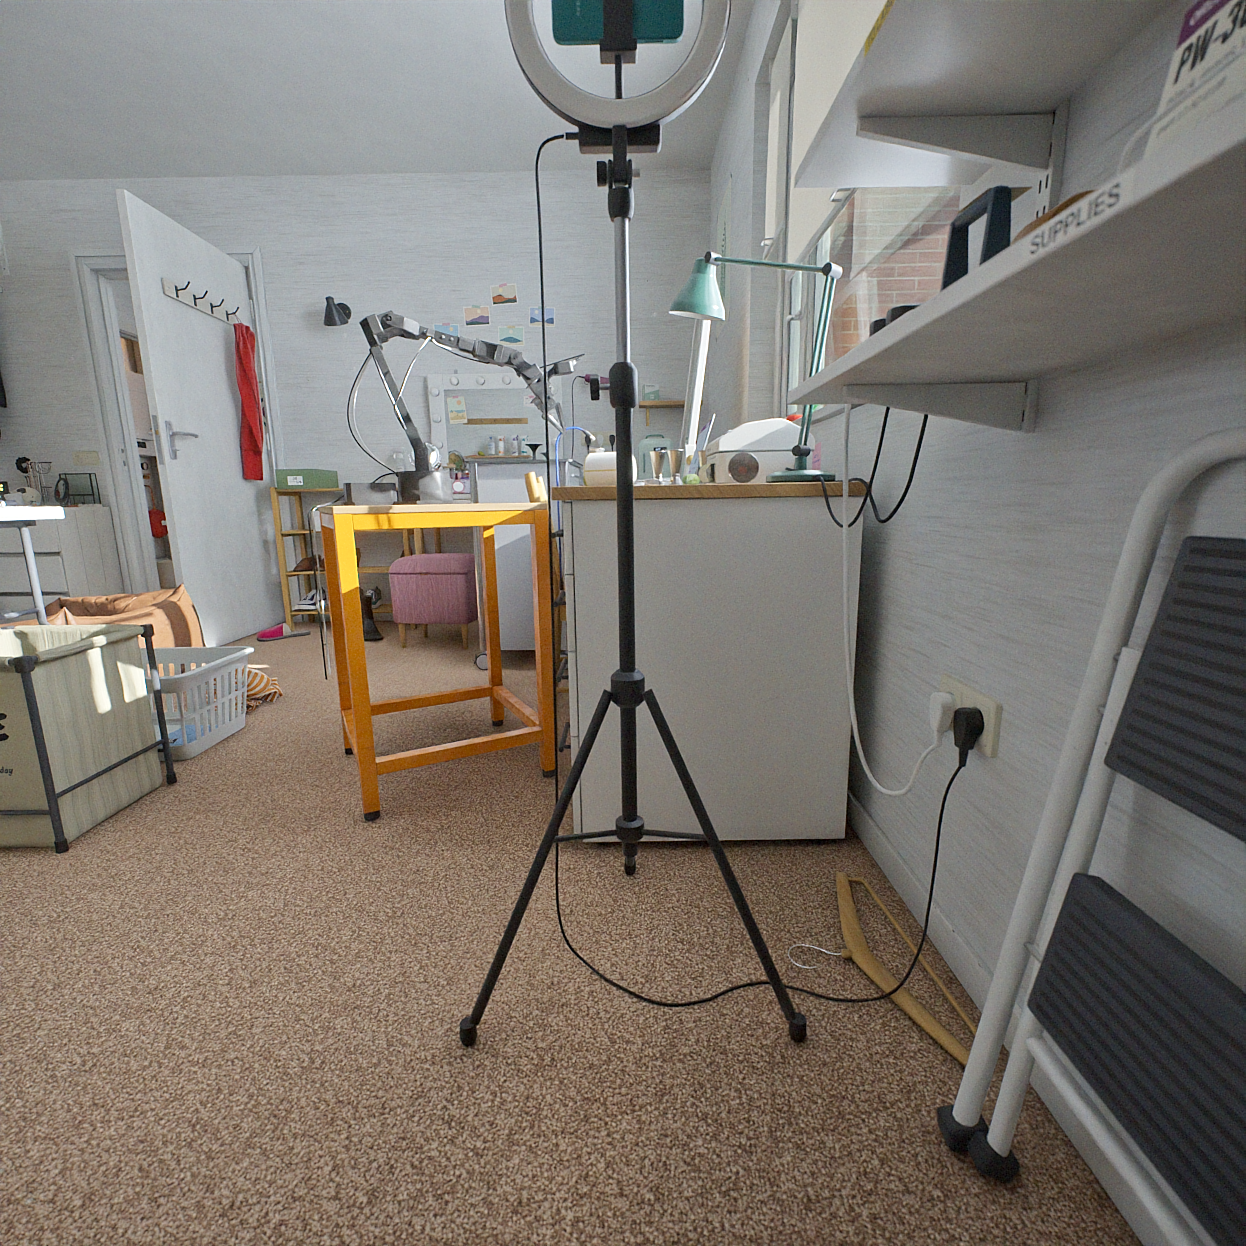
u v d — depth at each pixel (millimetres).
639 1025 866
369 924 1083
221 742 1928
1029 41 590
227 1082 791
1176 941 495
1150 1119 470
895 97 670
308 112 2873
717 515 1163
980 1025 673
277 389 3634
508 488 2542
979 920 899
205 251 3158
